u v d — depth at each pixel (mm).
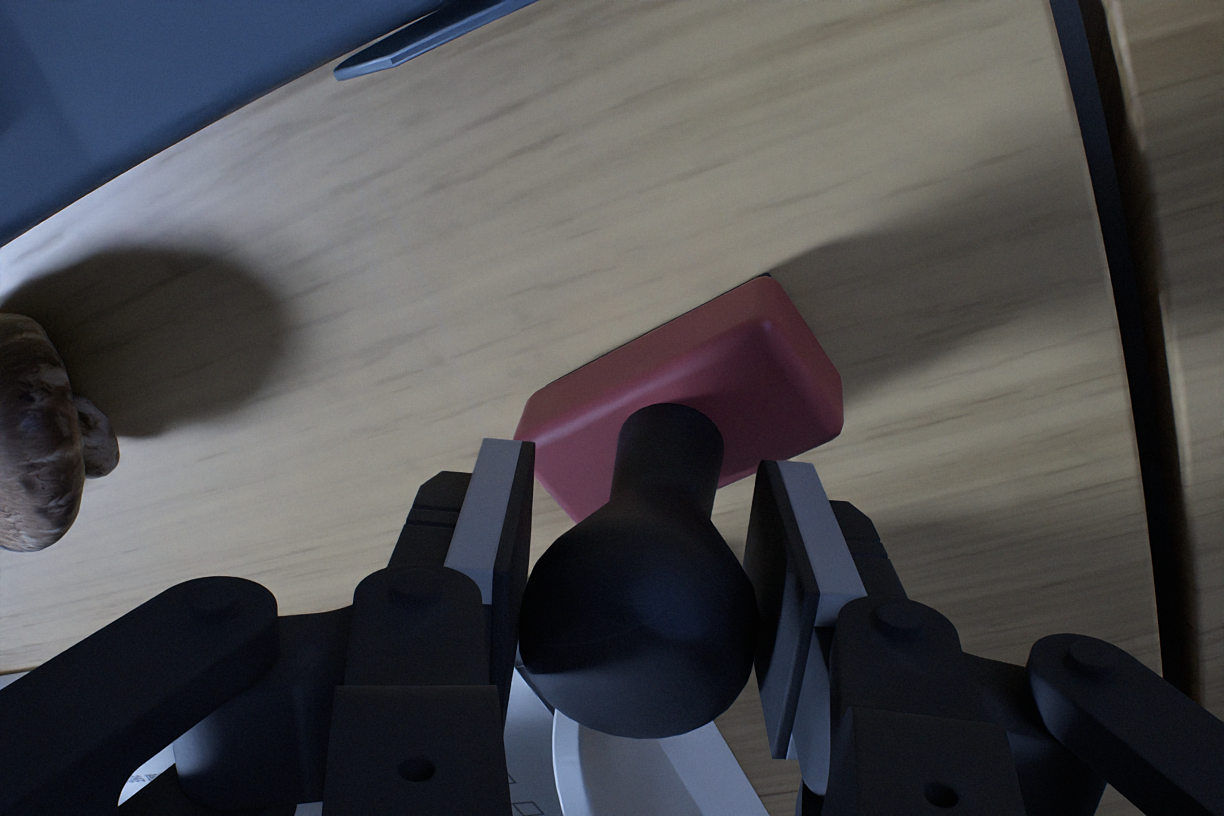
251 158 156
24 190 92
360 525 201
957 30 129
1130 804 223
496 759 66
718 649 113
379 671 82
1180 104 129
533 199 153
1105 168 191
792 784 233
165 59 89
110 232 168
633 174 149
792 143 142
